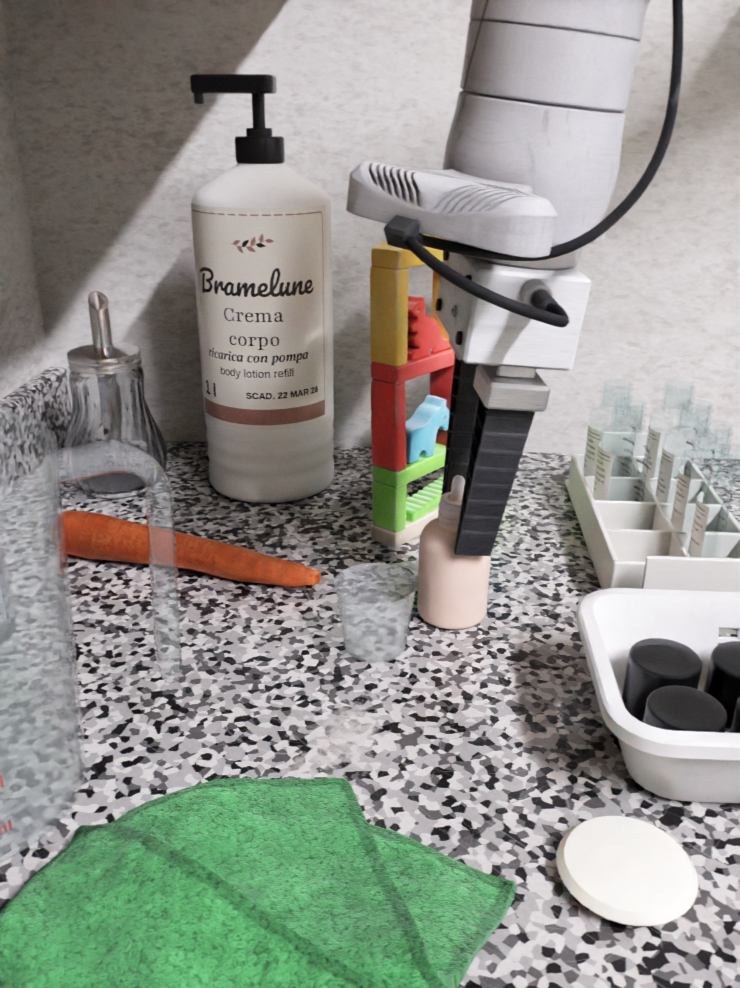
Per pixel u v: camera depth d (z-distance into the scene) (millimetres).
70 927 267
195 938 257
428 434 553
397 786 360
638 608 417
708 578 460
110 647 450
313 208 549
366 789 358
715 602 414
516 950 289
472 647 454
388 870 308
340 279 681
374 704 410
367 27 609
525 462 695
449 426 467
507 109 340
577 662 443
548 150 341
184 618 477
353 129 636
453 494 452
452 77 618
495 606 492
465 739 387
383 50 614
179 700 411
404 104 627
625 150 631
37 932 265
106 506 609
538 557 547
